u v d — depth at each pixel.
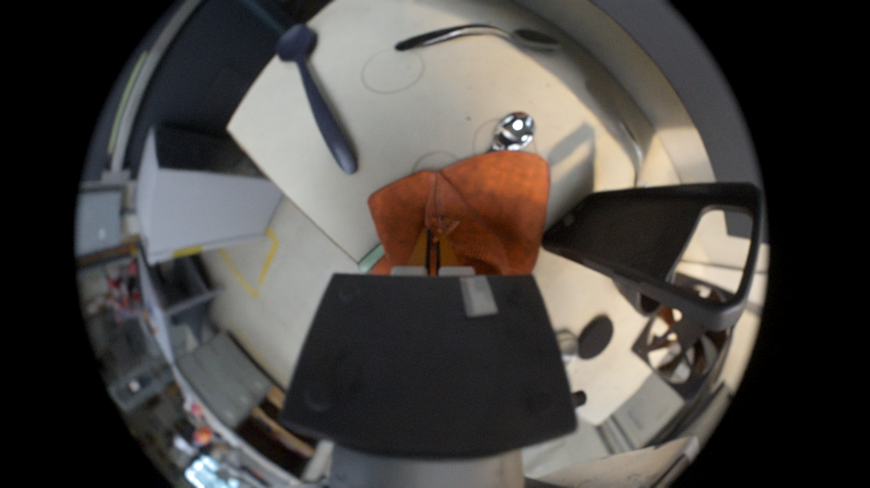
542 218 0.146
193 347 1.710
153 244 0.363
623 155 0.144
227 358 1.154
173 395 1.550
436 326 0.051
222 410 0.751
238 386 1.043
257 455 0.653
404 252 0.151
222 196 0.671
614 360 0.178
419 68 0.156
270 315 1.291
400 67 0.157
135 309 0.529
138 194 0.328
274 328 1.308
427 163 0.170
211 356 1.024
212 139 0.692
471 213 0.146
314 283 1.197
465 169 0.153
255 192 0.877
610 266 0.073
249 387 1.123
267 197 0.995
